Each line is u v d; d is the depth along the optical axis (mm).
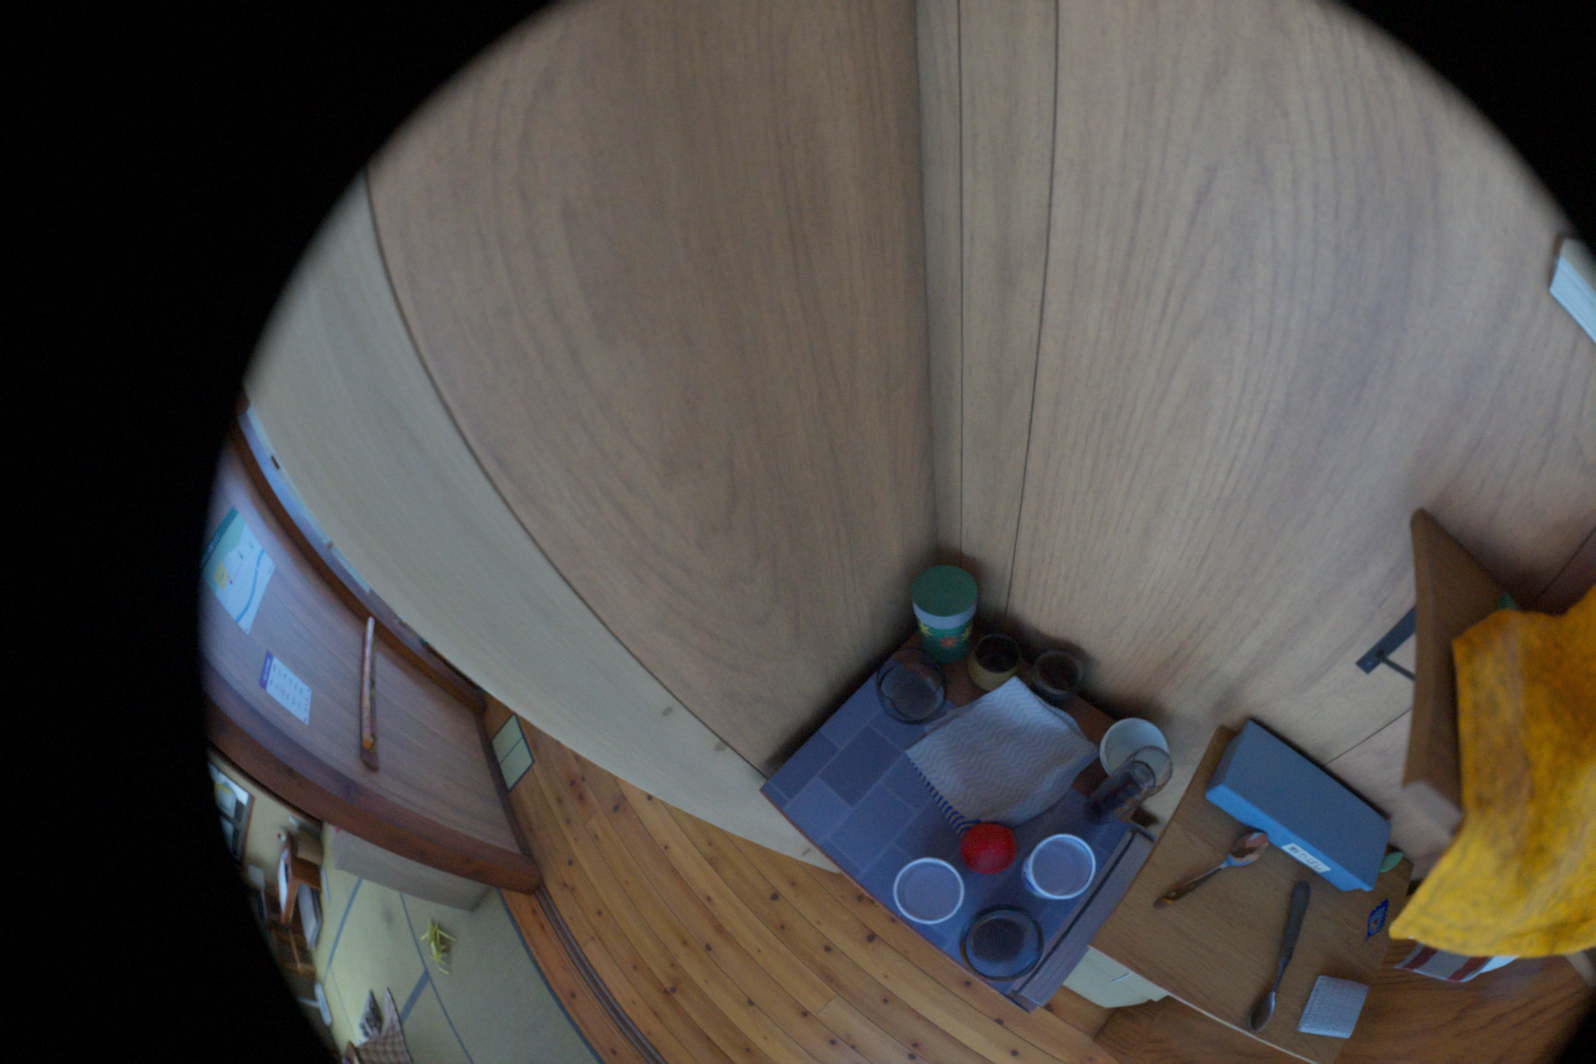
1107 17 81
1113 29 89
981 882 507
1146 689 564
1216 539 358
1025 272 294
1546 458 95
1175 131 141
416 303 73
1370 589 270
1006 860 481
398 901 832
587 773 1342
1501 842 82
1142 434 340
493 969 841
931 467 540
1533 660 106
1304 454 252
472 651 202
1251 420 266
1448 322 111
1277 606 352
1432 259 92
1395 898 343
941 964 1070
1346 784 400
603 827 1240
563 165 89
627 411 229
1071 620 576
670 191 151
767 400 314
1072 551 493
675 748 433
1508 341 81
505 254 102
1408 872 357
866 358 364
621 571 289
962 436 479
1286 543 309
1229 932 368
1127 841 748
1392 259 114
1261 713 445
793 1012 973
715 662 425
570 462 214
